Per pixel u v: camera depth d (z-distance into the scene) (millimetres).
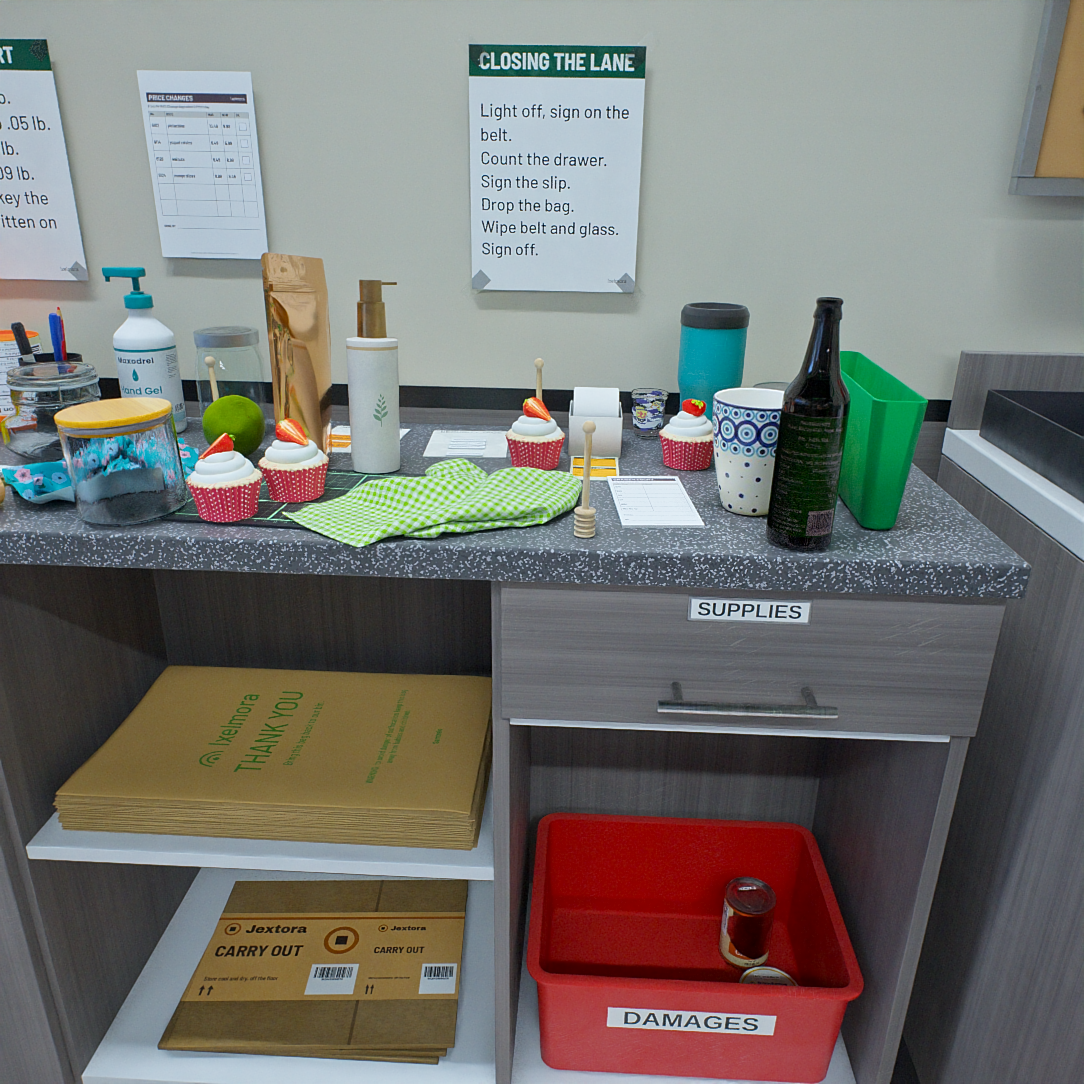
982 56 1026
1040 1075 881
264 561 816
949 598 822
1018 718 948
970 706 863
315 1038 1179
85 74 1078
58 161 1111
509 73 1050
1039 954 891
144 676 1281
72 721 1101
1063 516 873
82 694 1122
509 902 1007
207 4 1044
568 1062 1156
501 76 1051
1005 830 969
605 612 844
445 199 1112
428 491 873
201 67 1069
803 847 1334
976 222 1093
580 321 1161
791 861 1364
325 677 1270
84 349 1206
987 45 1022
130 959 1267
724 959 1329
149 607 1289
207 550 815
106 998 1205
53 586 1052
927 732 876
